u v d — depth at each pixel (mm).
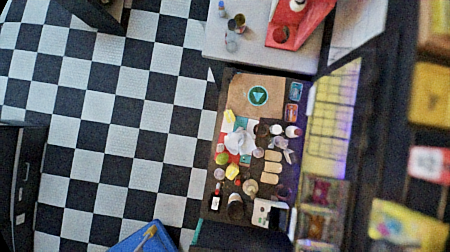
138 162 1882
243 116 991
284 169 985
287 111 973
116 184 1877
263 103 991
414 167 307
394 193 415
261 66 1007
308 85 997
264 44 984
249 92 993
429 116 311
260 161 986
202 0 1929
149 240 1660
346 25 757
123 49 1916
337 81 767
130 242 1660
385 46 512
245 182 975
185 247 1858
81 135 1891
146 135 1890
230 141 979
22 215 1717
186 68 1909
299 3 695
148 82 1906
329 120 777
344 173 597
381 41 531
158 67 1910
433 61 317
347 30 743
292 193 981
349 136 602
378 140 481
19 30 1924
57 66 1912
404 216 323
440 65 317
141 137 1890
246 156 982
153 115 1896
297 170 985
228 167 960
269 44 959
